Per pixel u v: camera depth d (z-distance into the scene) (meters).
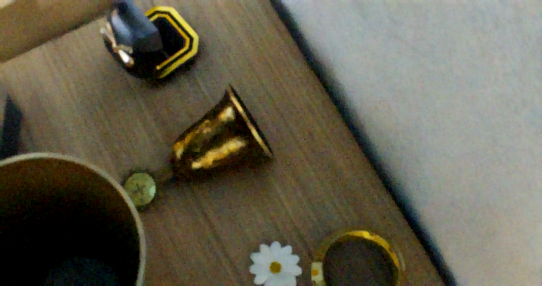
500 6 0.419
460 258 0.648
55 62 0.726
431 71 0.535
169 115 0.713
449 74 0.512
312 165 0.703
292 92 0.728
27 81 0.718
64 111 0.709
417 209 0.690
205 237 0.675
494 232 0.562
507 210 0.526
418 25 0.520
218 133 0.649
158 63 0.681
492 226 0.560
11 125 0.671
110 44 0.682
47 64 0.725
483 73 0.470
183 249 0.670
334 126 0.718
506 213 0.529
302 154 0.706
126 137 0.703
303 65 0.738
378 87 0.640
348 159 0.707
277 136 0.711
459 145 0.549
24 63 0.724
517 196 0.503
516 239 0.533
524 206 0.500
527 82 0.429
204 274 0.663
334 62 0.711
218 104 0.662
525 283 0.552
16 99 0.711
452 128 0.546
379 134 0.690
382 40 0.588
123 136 0.704
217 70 0.732
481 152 0.522
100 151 0.697
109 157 0.696
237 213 0.684
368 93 0.668
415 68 0.557
